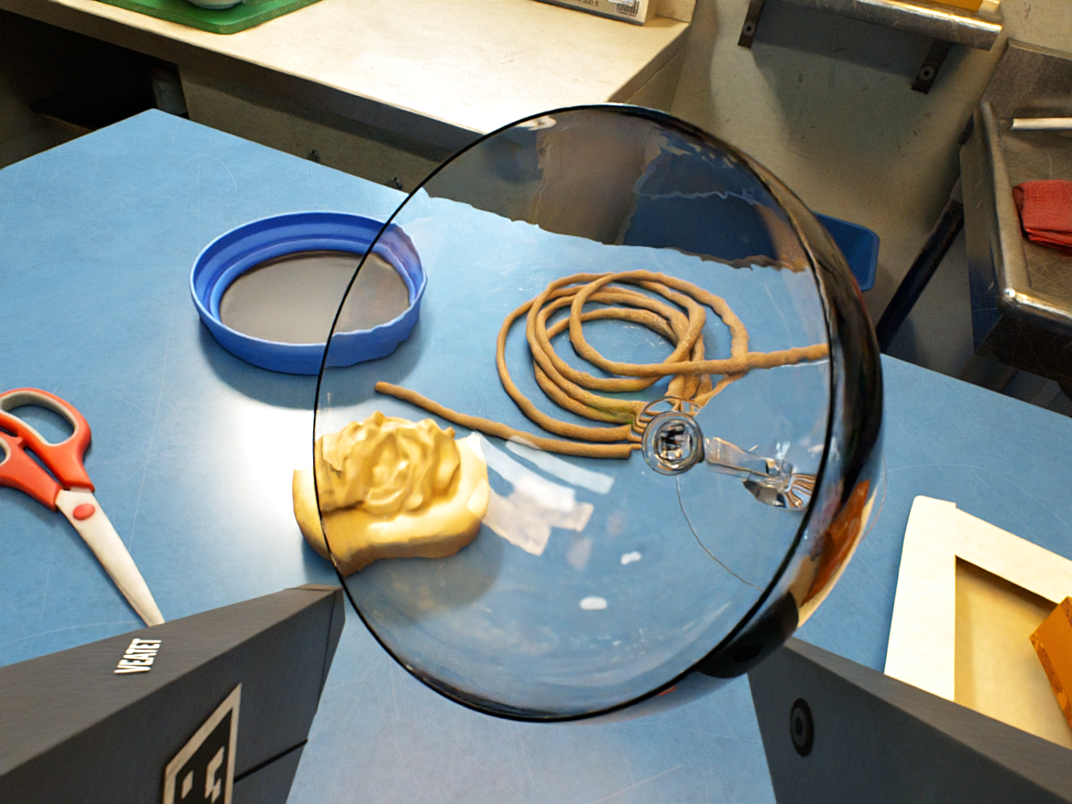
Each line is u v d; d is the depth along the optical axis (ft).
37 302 1.677
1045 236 2.564
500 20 3.540
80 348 1.583
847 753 0.304
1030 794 0.201
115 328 1.644
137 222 1.970
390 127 2.703
